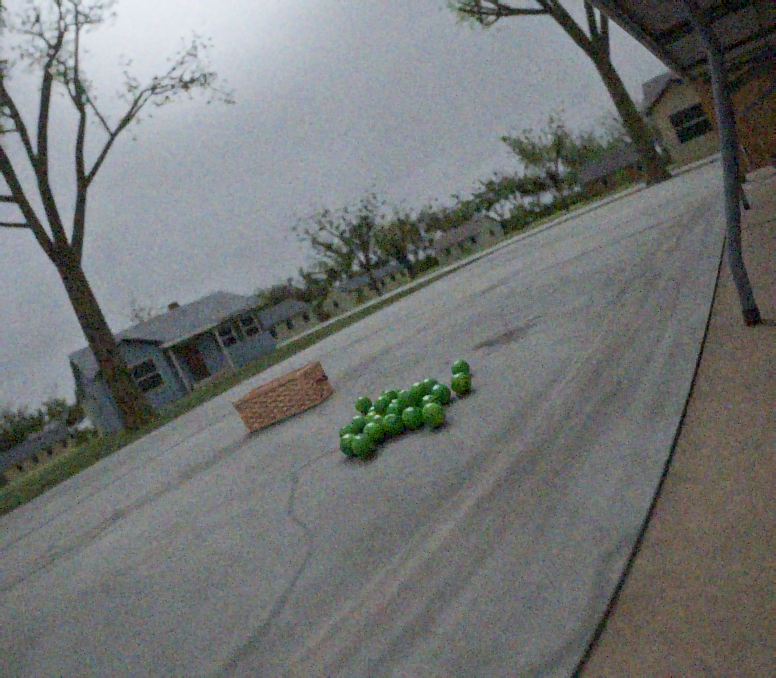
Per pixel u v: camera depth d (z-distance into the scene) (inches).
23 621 35.19
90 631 28.46
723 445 18.56
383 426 43.75
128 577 36.91
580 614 14.28
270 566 28.72
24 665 25.93
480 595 17.85
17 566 60.31
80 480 159.27
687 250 60.83
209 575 30.99
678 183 241.95
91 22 333.92
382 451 41.57
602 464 22.80
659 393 26.66
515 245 408.91
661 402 25.50
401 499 30.35
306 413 77.38
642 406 26.32
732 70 59.26
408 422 42.63
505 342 60.45
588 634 13.25
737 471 16.46
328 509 34.10
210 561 33.49
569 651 12.97
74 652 25.86
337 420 61.85
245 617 23.57
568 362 40.91
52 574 47.70
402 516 27.95
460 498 26.84
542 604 15.68
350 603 21.23
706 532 14.54
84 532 63.83
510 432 32.60
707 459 18.36
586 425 27.84
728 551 13.10
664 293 46.37
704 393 23.68
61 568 48.76
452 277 340.73
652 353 33.06
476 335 74.77
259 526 36.64
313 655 18.30
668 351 31.82
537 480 24.62
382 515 29.28
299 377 80.15
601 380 33.31
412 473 33.75
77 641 27.45
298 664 18.02
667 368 29.30
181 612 26.84
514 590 17.19
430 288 327.70
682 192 165.54
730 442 18.44
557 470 24.56
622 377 31.85
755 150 98.39
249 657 19.72
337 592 22.66
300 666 17.84
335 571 24.86
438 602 18.60
